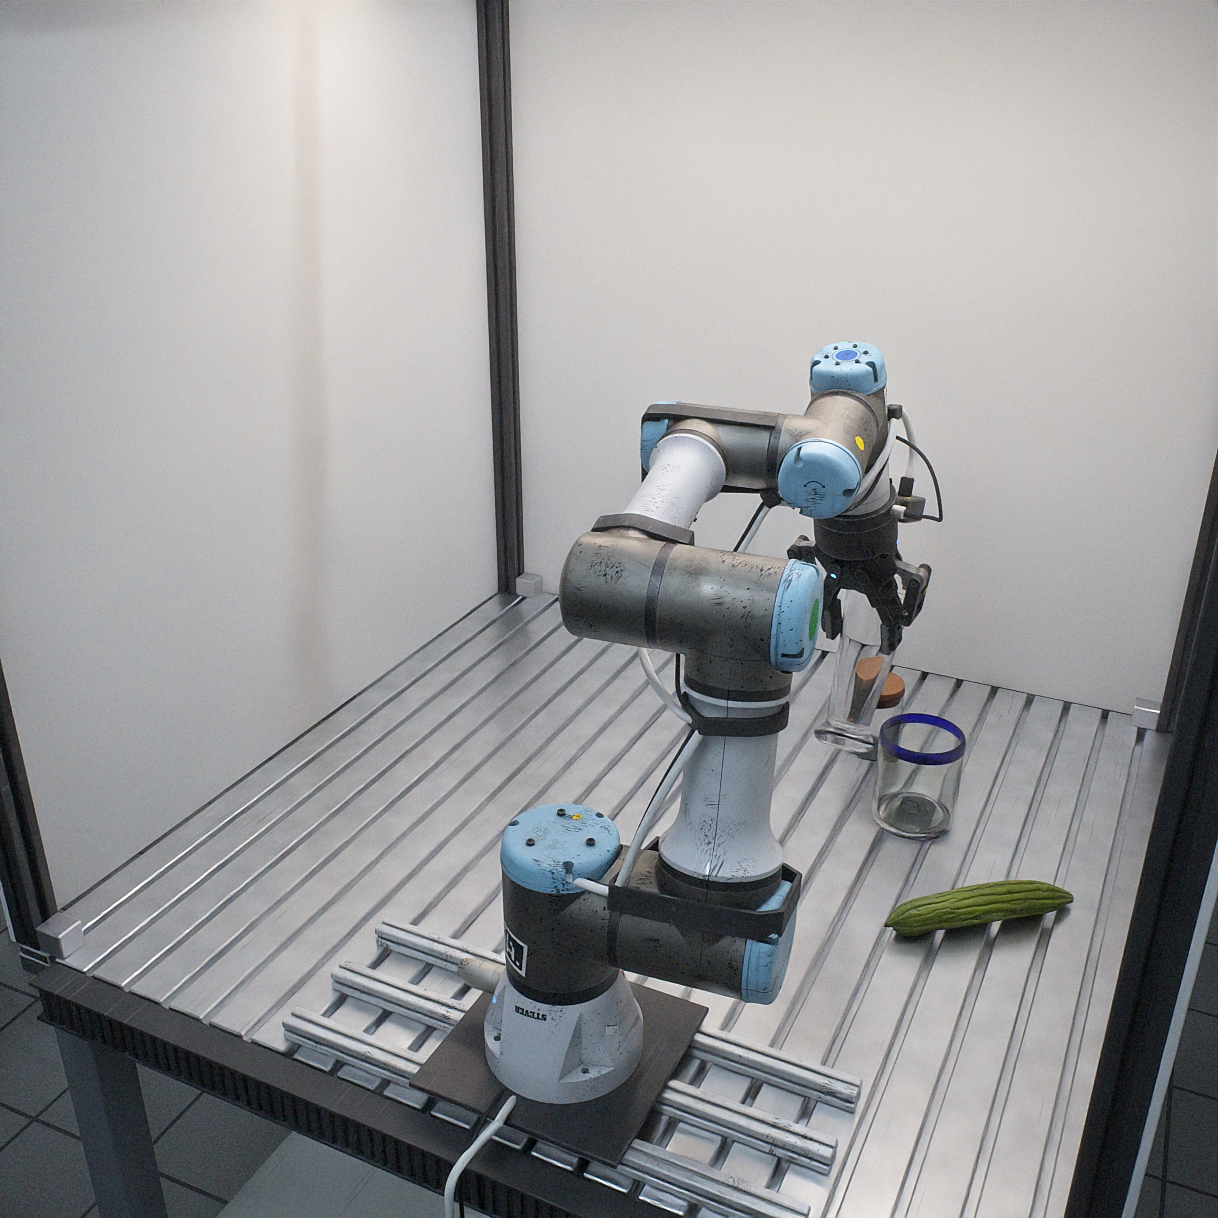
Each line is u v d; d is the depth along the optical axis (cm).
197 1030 108.9
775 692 85.3
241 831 134.6
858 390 104.0
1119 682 156.7
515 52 159.2
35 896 115.7
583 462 178.2
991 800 142.7
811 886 126.6
